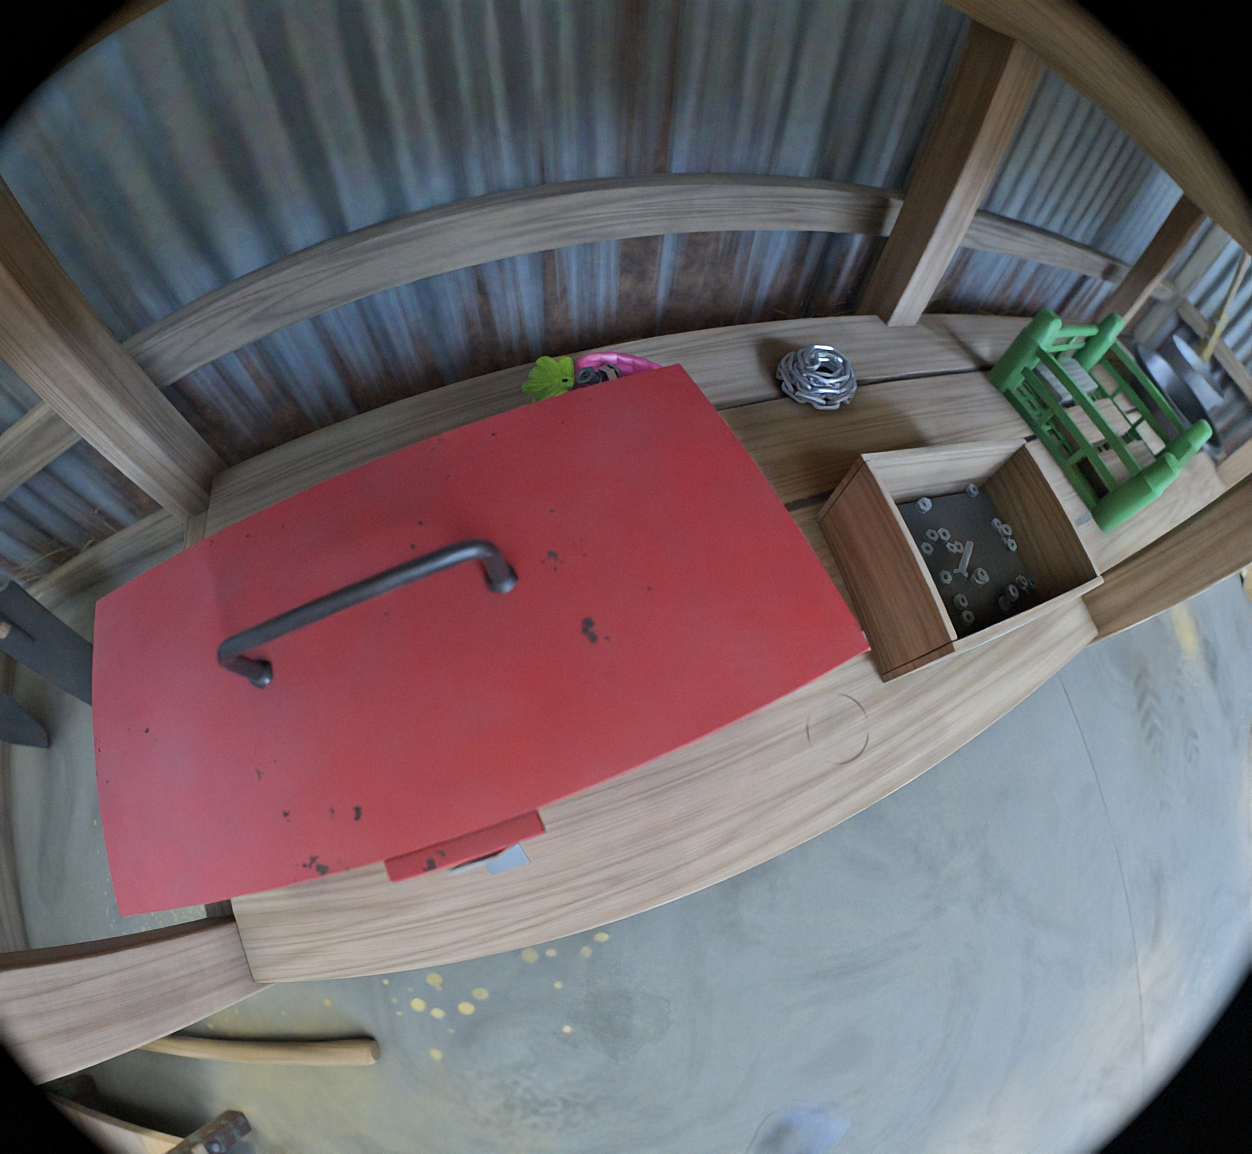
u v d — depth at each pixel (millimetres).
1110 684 551
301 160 313
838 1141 302
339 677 193
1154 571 290
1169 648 572
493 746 183
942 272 482
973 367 551
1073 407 489
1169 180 380
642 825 320
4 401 296
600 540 221
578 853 312
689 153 446
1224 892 326
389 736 183
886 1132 298
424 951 276
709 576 214
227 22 144
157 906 140
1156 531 442
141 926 391
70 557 574
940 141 327
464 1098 350
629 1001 415
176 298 361
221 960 230
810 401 481
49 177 152
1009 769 509
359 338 549
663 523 225
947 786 507
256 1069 328
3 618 313
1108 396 552
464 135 352
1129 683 549
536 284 572
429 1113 335
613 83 337
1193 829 410
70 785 462
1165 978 293
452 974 424
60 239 214
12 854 375
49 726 498
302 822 166
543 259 533
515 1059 379
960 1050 341
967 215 389
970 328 597
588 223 454
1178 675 546
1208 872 361
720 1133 327
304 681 192
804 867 477
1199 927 315
